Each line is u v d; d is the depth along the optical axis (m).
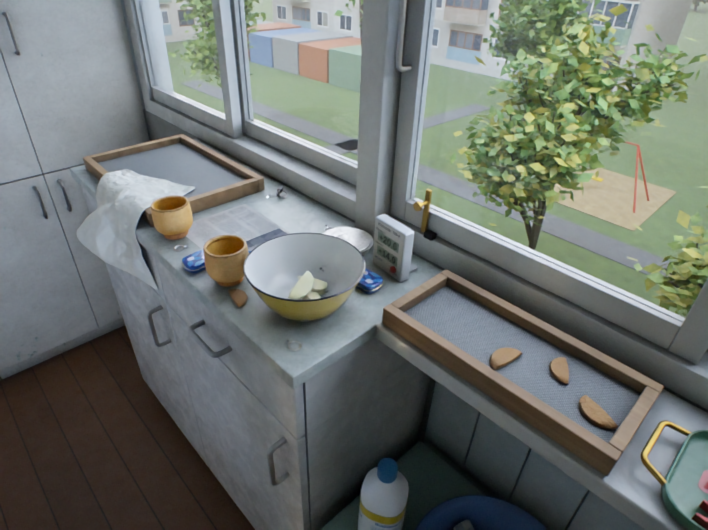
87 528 1.390
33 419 1.707
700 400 0.644
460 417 1.033
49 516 1.414
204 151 1.330
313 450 0.840
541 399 0.633
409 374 0.988
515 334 0.741
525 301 0.804
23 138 1.519
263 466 1.002
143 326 1.381
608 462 0.545
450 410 1.050
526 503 0.977
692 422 0.624
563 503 0.898
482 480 1.059
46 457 1.581
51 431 1.668
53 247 1.735
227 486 1.360
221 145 1.406
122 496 1.478
